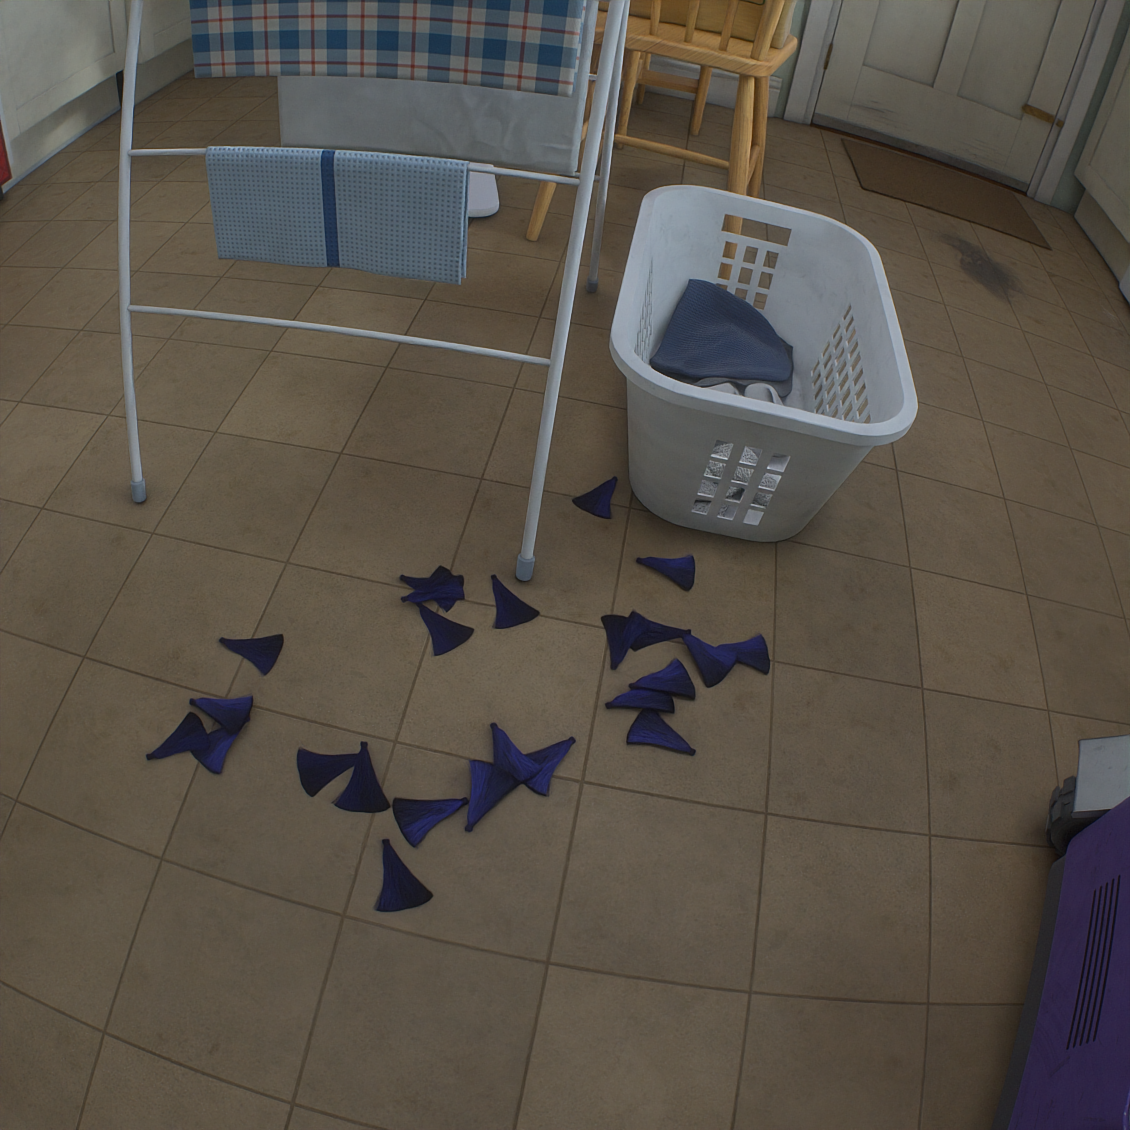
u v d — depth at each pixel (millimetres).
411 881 767
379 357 1259
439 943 733
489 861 792
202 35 750
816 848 830
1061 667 1014
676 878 799
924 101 2072
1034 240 1944
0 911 668
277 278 1385
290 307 1329
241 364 1224
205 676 882
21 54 1416
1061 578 1122
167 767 807
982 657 1012
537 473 929
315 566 995
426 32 741
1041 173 2134
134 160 1726
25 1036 593
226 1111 595
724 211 1216
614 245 1552
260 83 2103
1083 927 631
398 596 981
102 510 1014
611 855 809
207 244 1455
